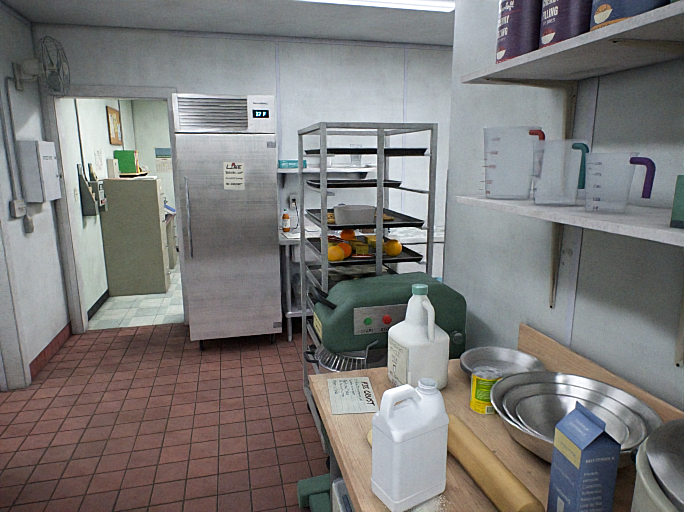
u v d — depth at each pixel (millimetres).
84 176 4567
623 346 1197
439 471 901
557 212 984
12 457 2490
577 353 1333
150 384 3282
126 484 2278
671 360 1067
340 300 1683
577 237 1330
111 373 3451
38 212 3629
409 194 4721
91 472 2365
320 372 1779
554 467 833
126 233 5252
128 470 2379
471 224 1915
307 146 4382
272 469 2383
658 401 1077
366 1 3008
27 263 3383
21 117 3418
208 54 4021
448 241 2125
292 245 3840
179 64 3984
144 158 7498
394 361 1341
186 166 3400
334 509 1356
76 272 4130
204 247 3549
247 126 3457
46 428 2751
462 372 1453
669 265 1059
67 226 4026
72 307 4184
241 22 3698
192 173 3419
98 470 2380
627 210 1016
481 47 1770
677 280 1042
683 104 1006
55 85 3417
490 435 1124
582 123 1292
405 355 1287
